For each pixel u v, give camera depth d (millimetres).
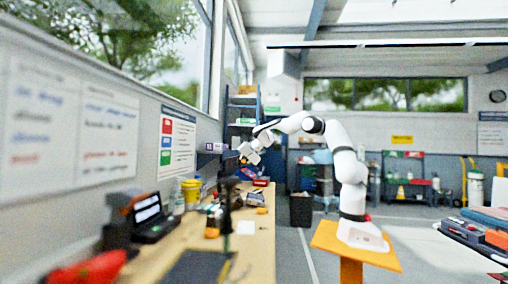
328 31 2968
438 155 4147
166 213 897
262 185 1607
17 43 393
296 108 4486
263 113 2860
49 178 450
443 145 4145
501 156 4027
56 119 460
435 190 3886
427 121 4197
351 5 2881
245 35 3035
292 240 2298
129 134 692
